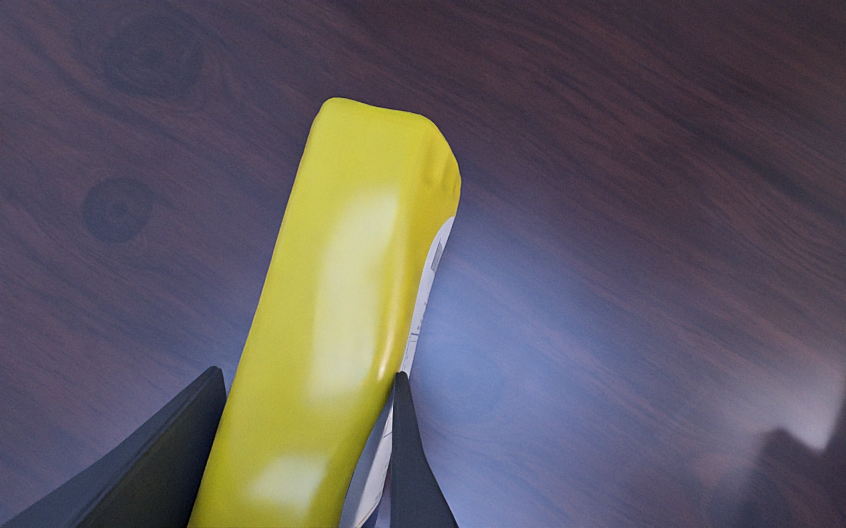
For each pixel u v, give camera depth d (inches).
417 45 8.33
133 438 2.87
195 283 6.97
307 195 3.62
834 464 7.11
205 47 7.96
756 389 7.29
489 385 6.96
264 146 7.61
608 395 7.08
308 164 3.68
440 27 8.47
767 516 6.83
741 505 6.84
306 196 3.62
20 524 2.24
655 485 6.81
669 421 7.06
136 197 7.22
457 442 6.72
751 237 7.95
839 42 9.18
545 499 6.63
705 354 7.37
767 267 7.83
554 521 6.57
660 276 7.63
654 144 8.24
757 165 8.32
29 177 7.15
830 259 7.97
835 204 8.25
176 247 7.08
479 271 7.39
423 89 8.12
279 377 3.49
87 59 7.72
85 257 6.93
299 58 8.07
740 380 7.31
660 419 7.05
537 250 7.56
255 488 3.05
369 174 3.64
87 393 6.47
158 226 7.13
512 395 6.95
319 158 3.67
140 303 6.83
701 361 7.33
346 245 3.60
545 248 7.58
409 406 3.38
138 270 6.94
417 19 8.47
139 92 7.66
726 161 8.28
